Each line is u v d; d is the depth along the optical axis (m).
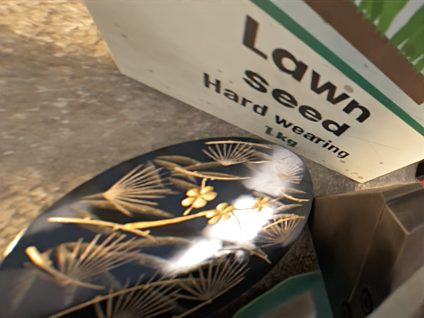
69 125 0.070
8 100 0.064
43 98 0.069
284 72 0.071
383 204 0.059
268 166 0.094
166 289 0.058
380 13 0.051
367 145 0.106
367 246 0.061
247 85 0.080
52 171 0.064
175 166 0.071
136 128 0.081
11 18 0.071
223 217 0.074
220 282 0.067
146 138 0.082
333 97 0.079
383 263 0.055
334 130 0.098
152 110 0.087
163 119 0.089
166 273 0.060
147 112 0.086
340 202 0.081
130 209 0.060
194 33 0.063
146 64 0.078
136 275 0.056
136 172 0.064
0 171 0.058
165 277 0.059
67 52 0.077
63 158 0.066
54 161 0.065
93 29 0.085
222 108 0.096
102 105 0.078
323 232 0.088
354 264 0.065
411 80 0.067
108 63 0.084
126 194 0.061
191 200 0.070
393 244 0.053
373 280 0.057
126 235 0.057
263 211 0.084
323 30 0.056
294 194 0.096
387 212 0.057
